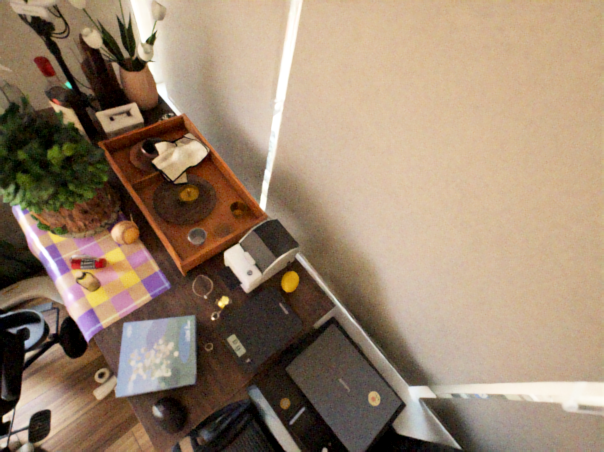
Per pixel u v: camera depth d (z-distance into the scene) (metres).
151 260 0.947
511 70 0.474
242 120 1.205
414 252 0.839
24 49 1.263
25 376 1.532
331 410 0.921
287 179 1.170
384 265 0.974
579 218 0.506
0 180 0.710
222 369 0.846
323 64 0.748
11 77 1.303
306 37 0.746
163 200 1.010
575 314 0.592
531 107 0.478
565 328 0.621
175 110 1.724
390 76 0.629
